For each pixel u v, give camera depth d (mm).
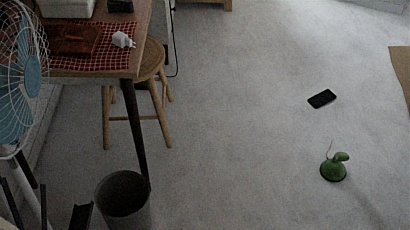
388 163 2211
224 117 2413
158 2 2354
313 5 3029
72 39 1620
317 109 2440
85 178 2179
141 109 2457
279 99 2490
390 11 2964
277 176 2172
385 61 2672
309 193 2110
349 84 2556
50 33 1649
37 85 1205
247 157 2245
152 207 2074
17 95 1217
